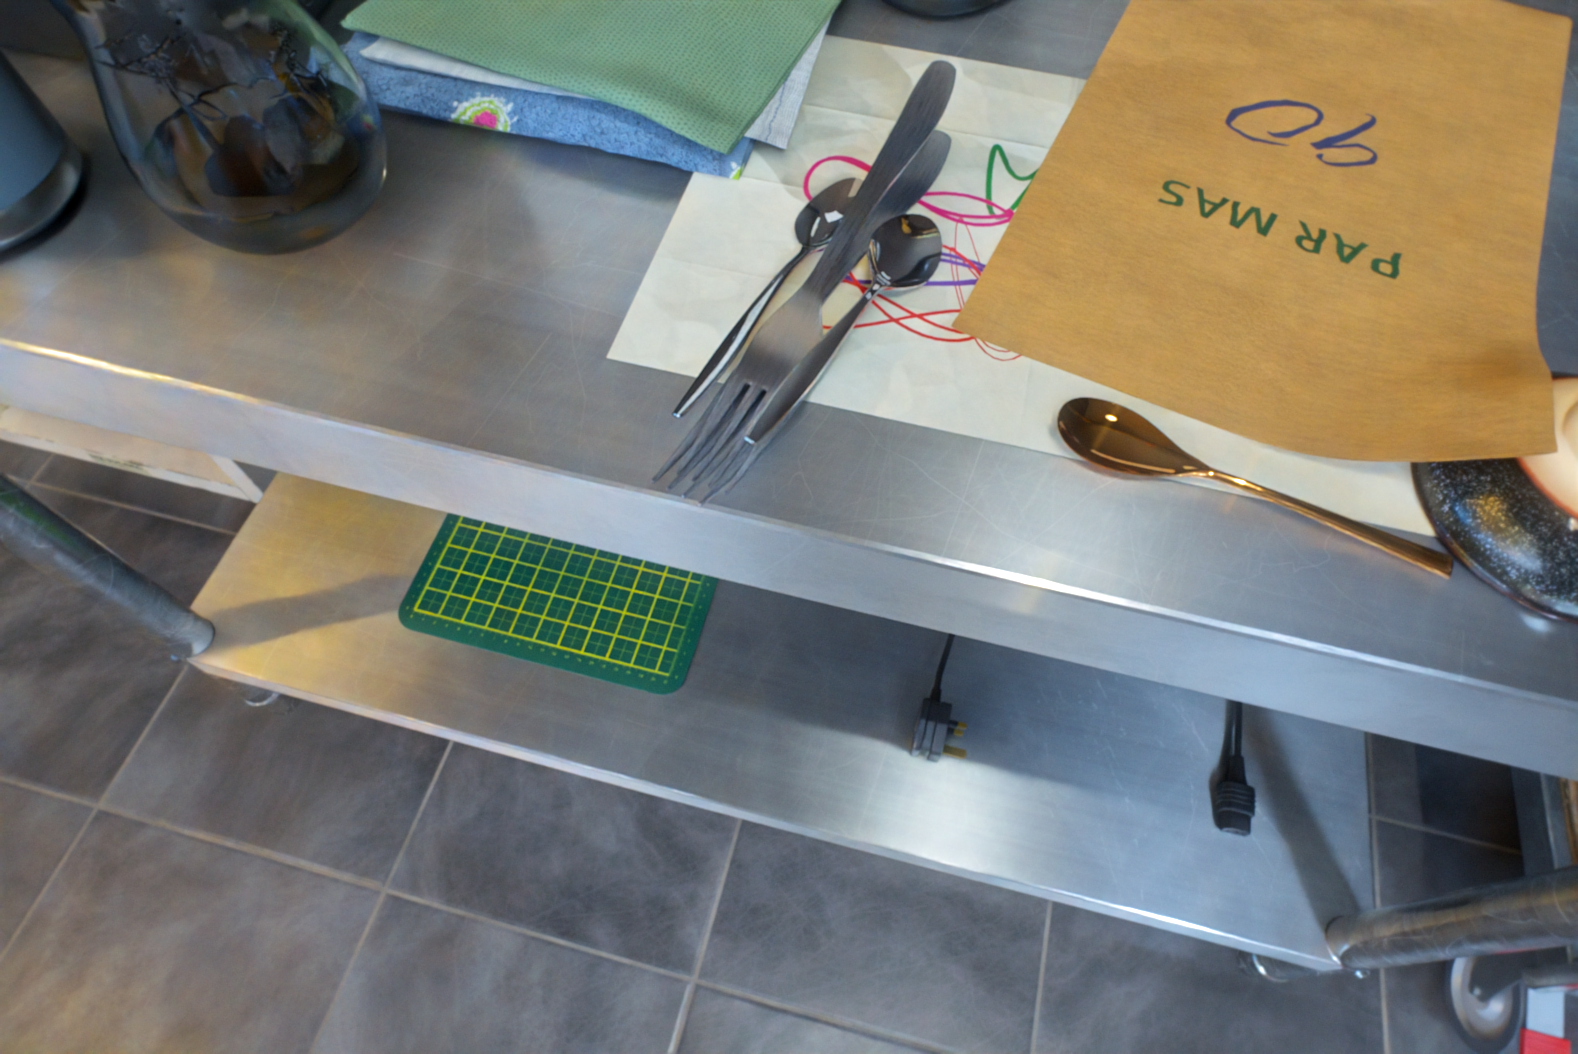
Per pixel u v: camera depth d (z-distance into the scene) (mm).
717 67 397
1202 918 800
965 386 333
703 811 1030
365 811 1021
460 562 956
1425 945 675
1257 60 434
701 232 370
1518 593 292
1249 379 336
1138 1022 933
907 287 350
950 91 370
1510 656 286
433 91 389
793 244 367
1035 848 827
